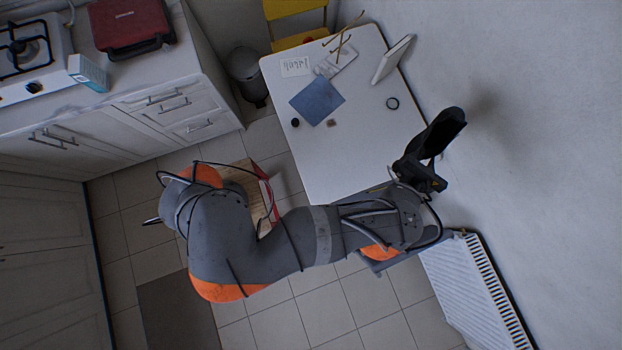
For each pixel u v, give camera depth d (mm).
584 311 765
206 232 447
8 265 1165
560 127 651
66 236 1496
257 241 550
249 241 488
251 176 1245
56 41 1004
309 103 1200
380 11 1259
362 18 1462
